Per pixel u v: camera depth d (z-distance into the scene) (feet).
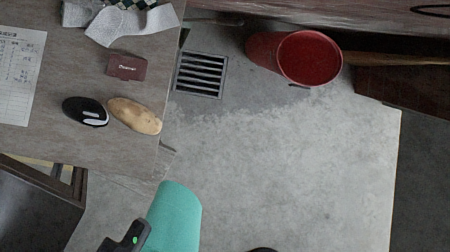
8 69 1.828
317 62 3.642
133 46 1.844
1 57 1.838
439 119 3.461
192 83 4.693
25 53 1.841
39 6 1.882
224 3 3.167
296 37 3.890
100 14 1.812
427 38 3.176
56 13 1.875
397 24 2.514
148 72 1.822
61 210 1.766
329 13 2.556
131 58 1.783
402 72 3.609
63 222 1.757
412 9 1.175
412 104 3.420
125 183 2.678
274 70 3.414
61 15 1.864
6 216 1.764
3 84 1.816
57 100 1.803
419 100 3.359
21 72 1.825
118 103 1.674
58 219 1.760
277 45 3.395
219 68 4.307
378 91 3.847
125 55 1.836
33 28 1.863
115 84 1.813
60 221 1.758
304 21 3.582
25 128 1.782
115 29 1.820
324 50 3.557
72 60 1.835
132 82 1.814
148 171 1.745
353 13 2.326
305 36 3.704
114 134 1.774
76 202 1.797
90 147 1.765
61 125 1.783
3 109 1.796
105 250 0.843
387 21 2.441
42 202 1.773
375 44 4.037
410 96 3.460
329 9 2.333
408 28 2.646
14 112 1.793
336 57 3.401
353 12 2.277
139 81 1.815
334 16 2.694
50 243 1.742
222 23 2.193
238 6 3.224
